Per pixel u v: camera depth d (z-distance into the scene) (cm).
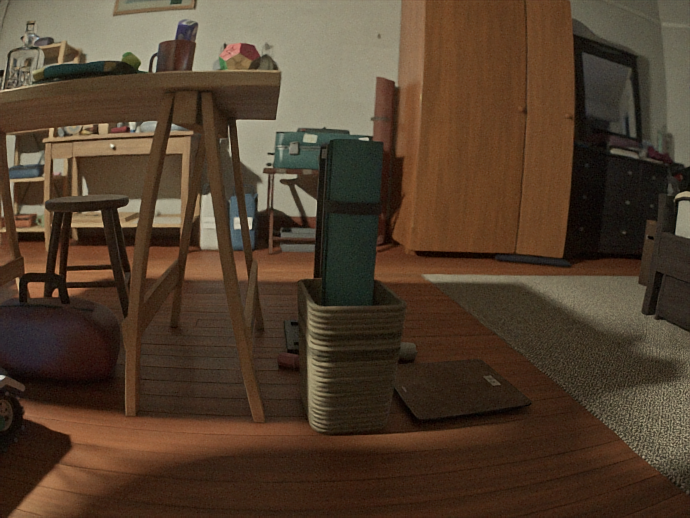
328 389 92.3
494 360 139.3
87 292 179.7
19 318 95.8
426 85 262.8
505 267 278.7
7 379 71.4
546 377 126.9
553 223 288.1
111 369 105.4
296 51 301.9
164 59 82.1
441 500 74.5
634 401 108.1
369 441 94.1
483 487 78.0
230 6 285.2
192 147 268.6
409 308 188.8
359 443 93.2
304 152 267.3
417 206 279.4
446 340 155.3
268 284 212.7
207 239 277.0
